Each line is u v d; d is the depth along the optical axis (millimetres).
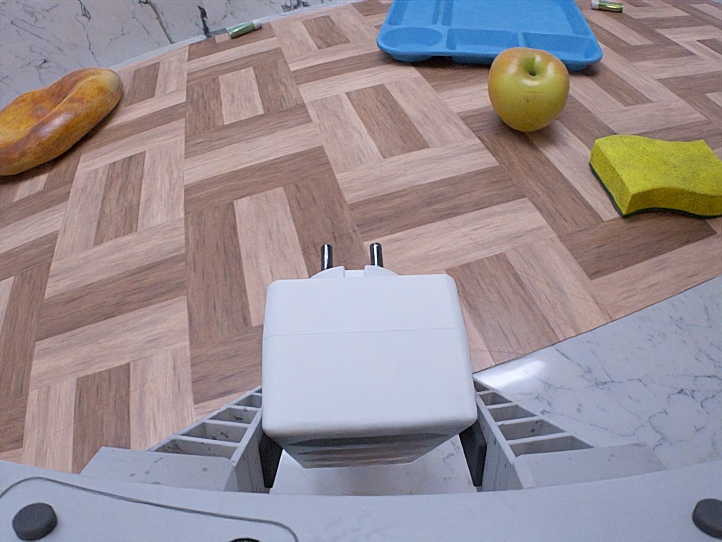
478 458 97
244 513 53
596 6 551
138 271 322
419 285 112
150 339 282
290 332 105
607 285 266
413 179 348
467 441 108
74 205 390
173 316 292
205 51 579
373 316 107
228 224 341
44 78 592
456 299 111
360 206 335
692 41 485
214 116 451
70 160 447
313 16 610
